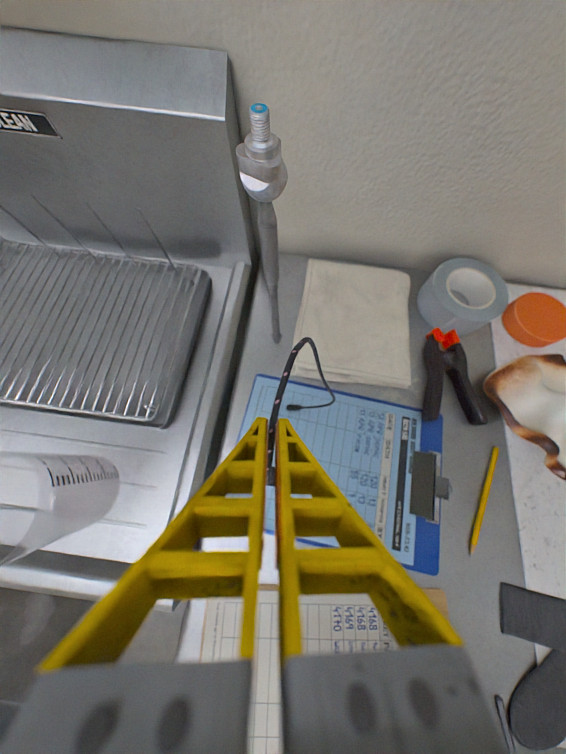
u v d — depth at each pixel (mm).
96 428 379
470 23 215
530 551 334
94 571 310
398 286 438
